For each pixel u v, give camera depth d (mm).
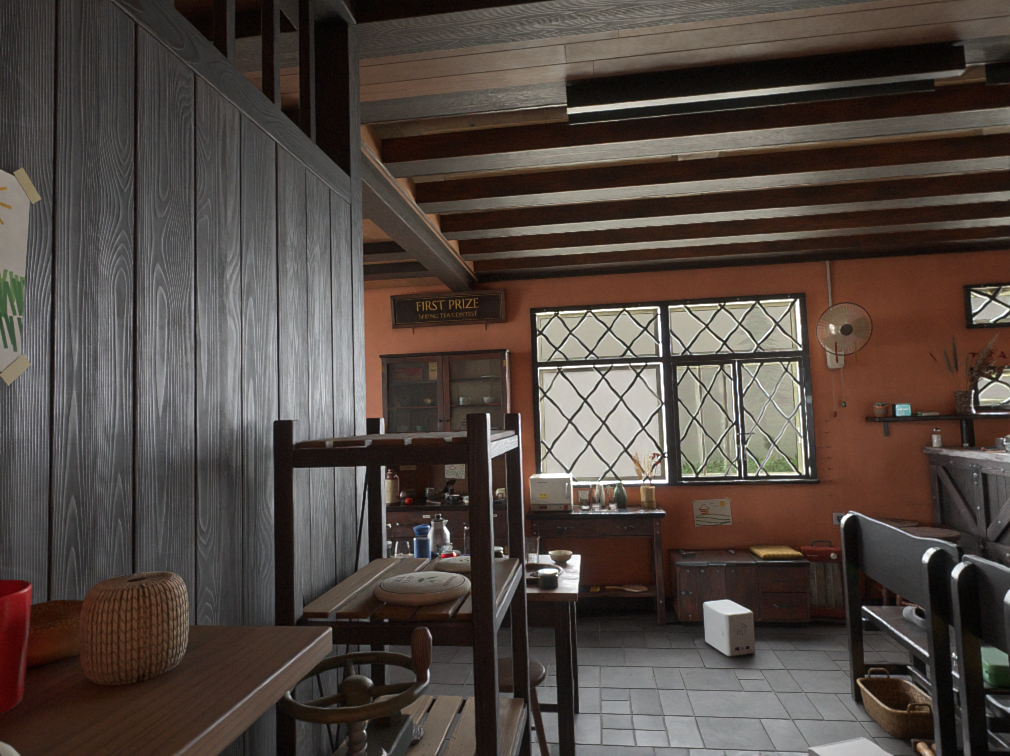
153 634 488
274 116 1200
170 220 888
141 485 809
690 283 4887
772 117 2526
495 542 4472
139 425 810
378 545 1541
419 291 5179
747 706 3172
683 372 4903
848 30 1837
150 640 488
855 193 3489
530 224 3727
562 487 4576
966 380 4477
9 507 626
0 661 436
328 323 1412
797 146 3102
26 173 661
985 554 3959
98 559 735
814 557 4406
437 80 2034
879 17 1780
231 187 1045
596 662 3795
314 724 1262
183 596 518
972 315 4579
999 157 2907
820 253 4643
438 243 3921
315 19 1588
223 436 992
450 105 2254
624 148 2673
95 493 735
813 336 4740
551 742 2888
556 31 1674
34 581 650
